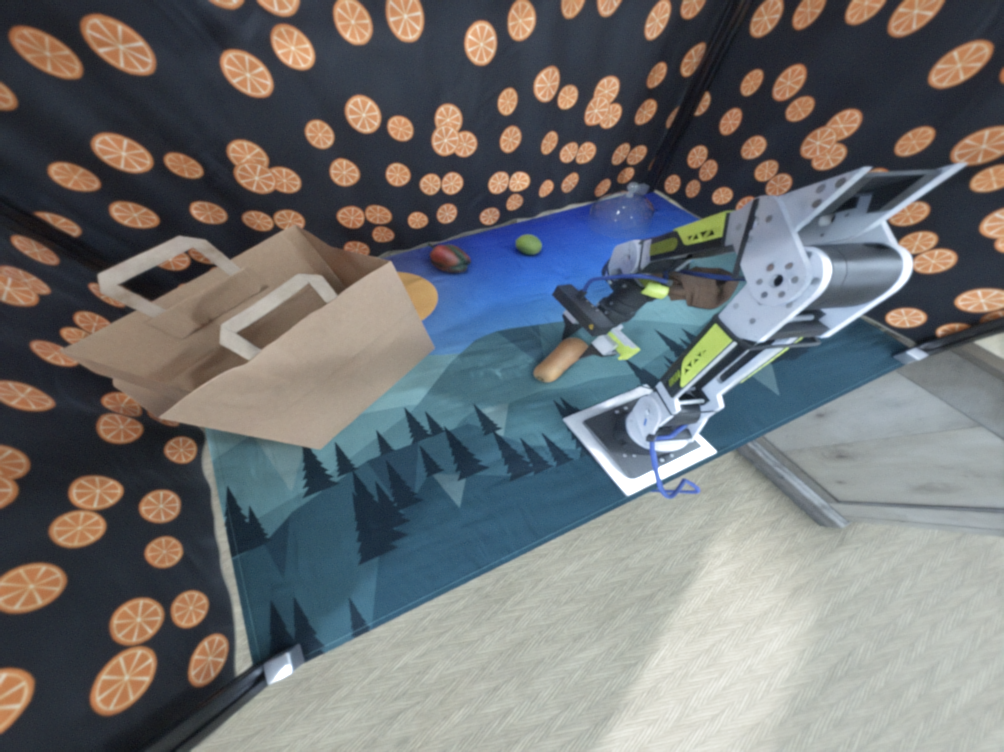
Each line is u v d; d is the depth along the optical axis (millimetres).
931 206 548
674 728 952
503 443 554
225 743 936
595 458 536
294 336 355
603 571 1159
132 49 382
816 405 593
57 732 251
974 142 477
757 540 1211
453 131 612
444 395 603
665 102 734
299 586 447
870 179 179
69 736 256
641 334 679
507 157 705
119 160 464
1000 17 415
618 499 507
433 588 446
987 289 544
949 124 484
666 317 704
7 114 391
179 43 393
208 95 442
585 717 964
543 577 1150
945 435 782
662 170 891
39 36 353
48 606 286
